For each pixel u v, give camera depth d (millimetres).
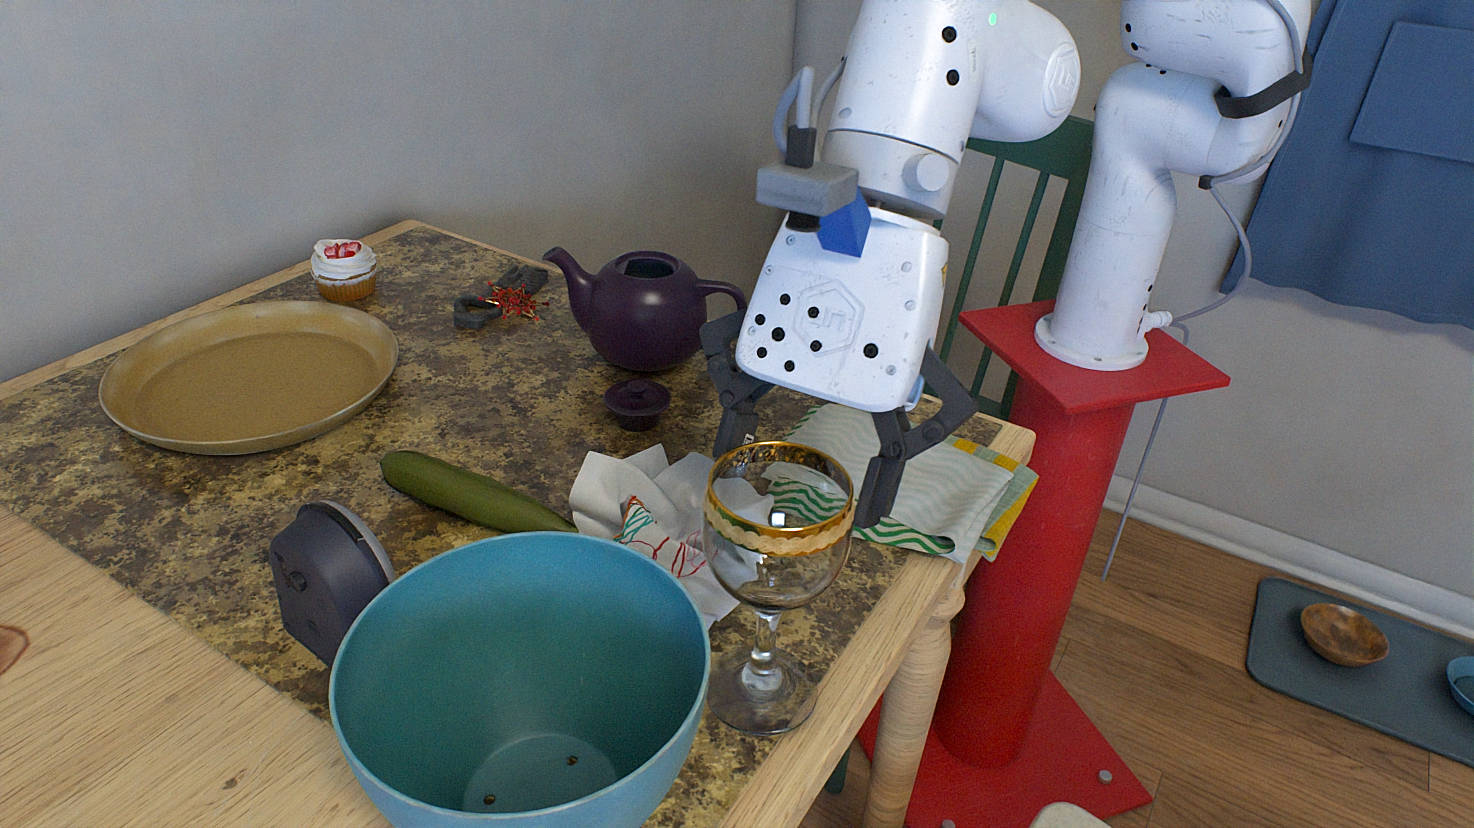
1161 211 1010
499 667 577
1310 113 1491
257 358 918
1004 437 882
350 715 482
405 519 747
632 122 1581
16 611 656
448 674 559
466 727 563
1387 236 1509
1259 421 1800
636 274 966
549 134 1420
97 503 746
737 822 550
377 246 1149
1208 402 1835
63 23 842
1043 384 1061
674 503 771
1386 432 1693
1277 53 841
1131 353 1106
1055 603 1283
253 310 957
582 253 1581
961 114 515
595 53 1448
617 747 567
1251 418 1805
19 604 661
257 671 619
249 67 998
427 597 542
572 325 1012
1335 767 1508
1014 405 1193
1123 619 1754
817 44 1930
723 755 583
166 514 739
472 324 992
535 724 582
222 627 648
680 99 1676
